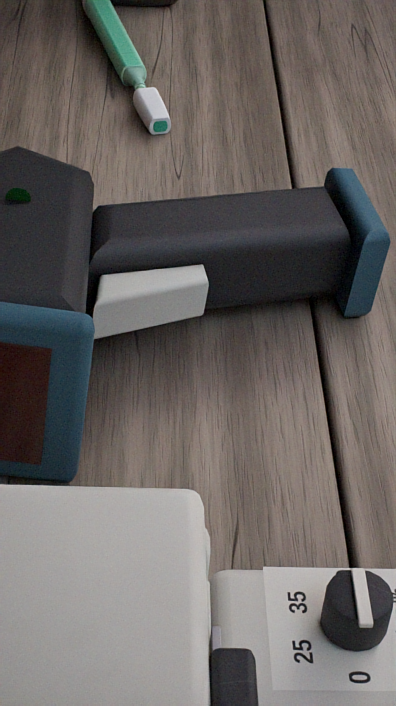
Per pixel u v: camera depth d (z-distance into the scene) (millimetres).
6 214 374
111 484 372
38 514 256
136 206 415
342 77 596
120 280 392
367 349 431
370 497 374
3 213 374
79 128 542
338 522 366
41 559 246
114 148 530
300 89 583
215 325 437
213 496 371
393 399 411
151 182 510
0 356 338
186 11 646
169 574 245
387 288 460
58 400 348
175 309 401
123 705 221
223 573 281
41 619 235
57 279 351
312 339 434
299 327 439
